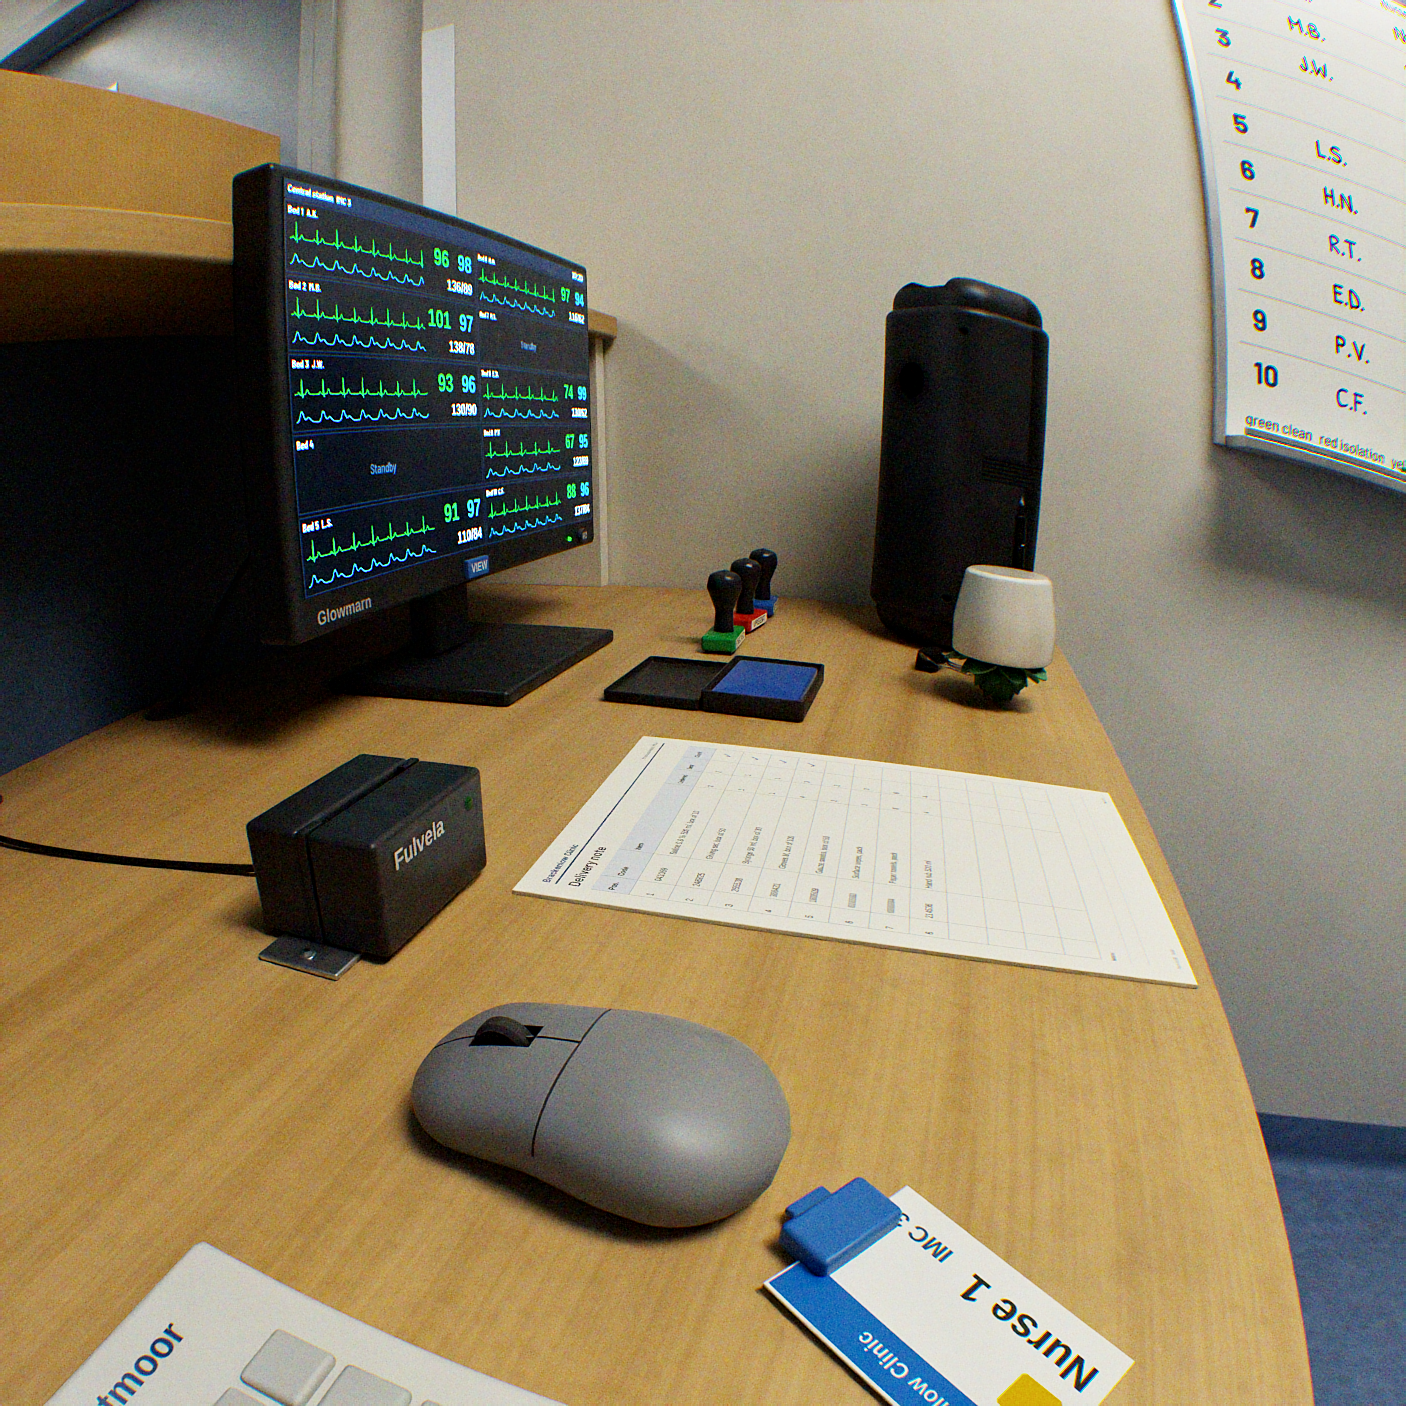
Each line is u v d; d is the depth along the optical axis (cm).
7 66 107.7
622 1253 21.4
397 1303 19.9
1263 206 55.3
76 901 38.9
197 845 44.2
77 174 32.2
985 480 69.4
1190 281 65.5
